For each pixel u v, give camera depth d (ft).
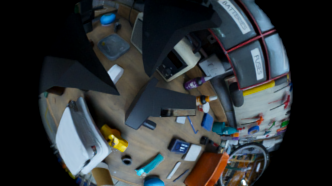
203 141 1.008
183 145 0.792
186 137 0.947
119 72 0.578
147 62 0.216
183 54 0.545
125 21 0.816
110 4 0.499
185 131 0.960
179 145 0.763
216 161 0.666
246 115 0.802
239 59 0.532
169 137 0.816
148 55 0.197
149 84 0.385
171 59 0.639
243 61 0.469
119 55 0.666
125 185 1.421
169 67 0.729
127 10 0.638
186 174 0.771
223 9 0.230
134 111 0.313
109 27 0.647
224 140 1.584
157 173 0.584
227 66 0.737
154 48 0.167
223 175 4.078
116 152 0.472
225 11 0.235
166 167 0.671
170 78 0.845
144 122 0.342
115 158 0.438
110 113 0.563
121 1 0.475
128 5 0.579
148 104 0.362
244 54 0.439
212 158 0.783
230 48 0.281
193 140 1.006
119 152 0.489
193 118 1.093
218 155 0.758
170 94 0.443
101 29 0.569
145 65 0.235
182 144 0.788
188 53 0.551
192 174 0.739
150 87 0.385
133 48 0.821
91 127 0.287
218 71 0.788
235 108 0.930
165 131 0.811
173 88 1.007
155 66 0.208
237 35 0.280
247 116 0.791
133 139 0.611
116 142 0.386
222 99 1.168
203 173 0.622
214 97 0.734
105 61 0.609
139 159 0.564
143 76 0.823
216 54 0.705
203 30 0.603
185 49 0.545
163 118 0.837
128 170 0.444
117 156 0.460
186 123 0.998
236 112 0.960
